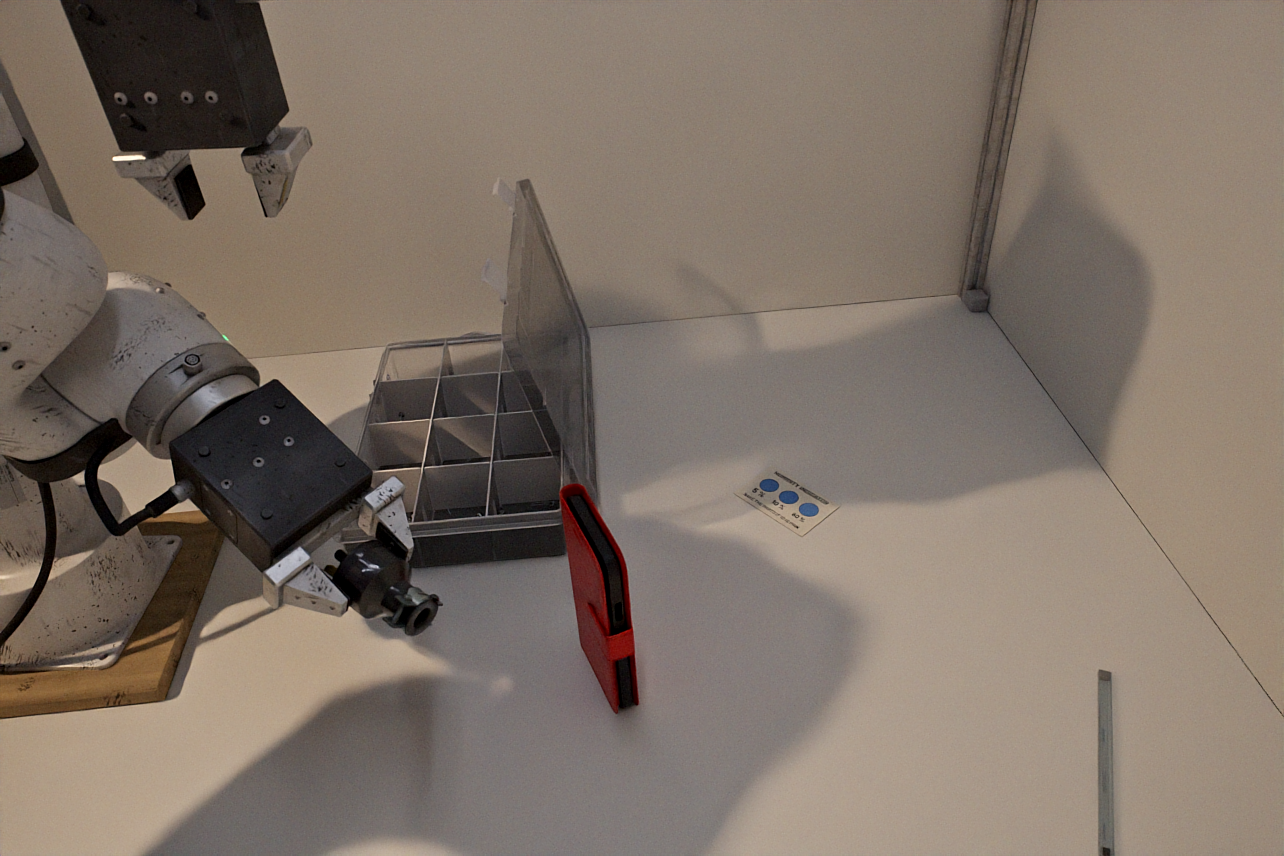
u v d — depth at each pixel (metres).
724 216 0.971
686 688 0.658
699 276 1.010
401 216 0.937
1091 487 0.800
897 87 0.907
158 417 0.537
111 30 0.445
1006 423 0.872
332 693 0.669
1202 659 0.658
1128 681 0.647
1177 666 0.654
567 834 0.578
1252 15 0.587
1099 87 0.765
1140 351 0.743
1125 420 0.774
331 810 0.598
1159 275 0.709
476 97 0.874
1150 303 0.723
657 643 0.691
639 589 0.733
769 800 0.590
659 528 0.785
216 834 0.589
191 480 0.540
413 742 0.634
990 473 0.819
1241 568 0.647
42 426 0.521
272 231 0.934
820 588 0.725
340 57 0.842
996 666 0.661
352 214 0.931
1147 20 0.693
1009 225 0.952
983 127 0.940
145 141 0.478
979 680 0.653
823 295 1.040
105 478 0.869
